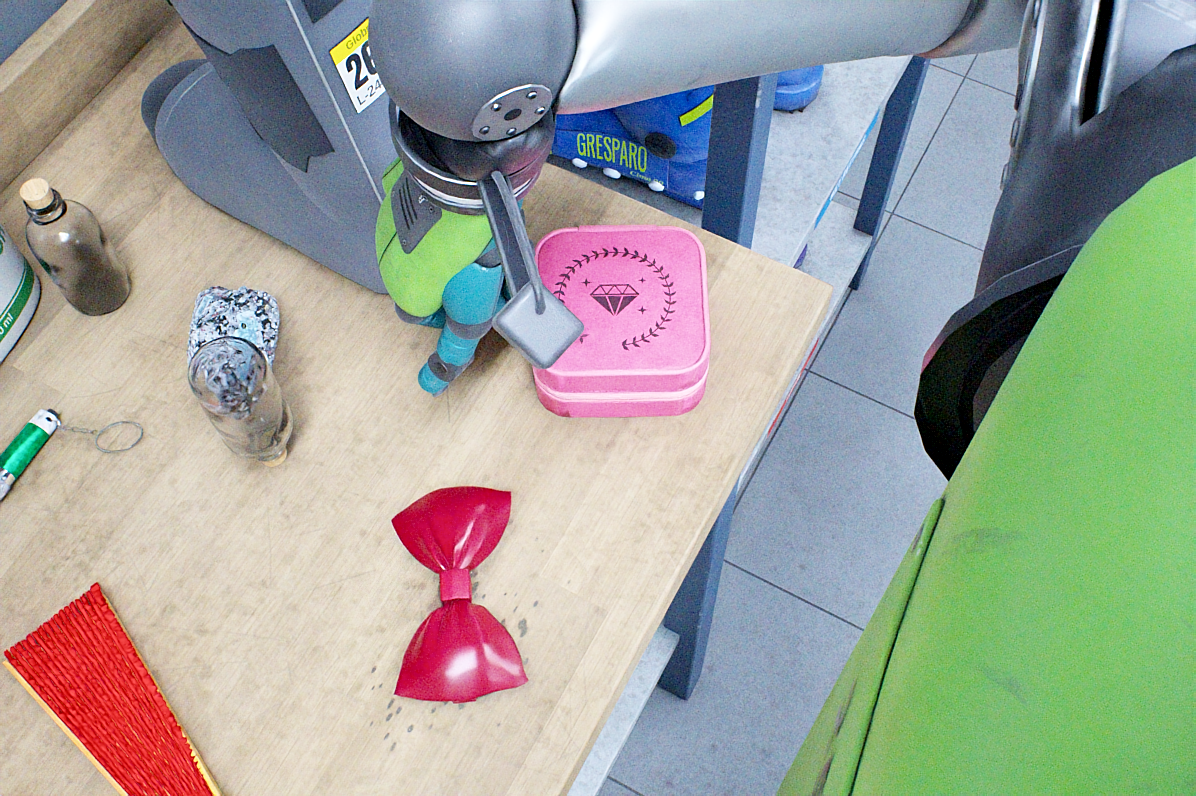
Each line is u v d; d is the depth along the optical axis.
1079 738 0.121
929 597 0.147
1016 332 0.230
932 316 1.715
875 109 1.180
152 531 0.683
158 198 0.796
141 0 0.838
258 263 0.770
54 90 0.801
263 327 0.719
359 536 0.681
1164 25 0.232
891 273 1.751
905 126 1.436
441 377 0.609
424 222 0.531
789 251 1.101
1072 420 0.141
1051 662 0.125
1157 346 0.143
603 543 0.678
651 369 0.674
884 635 0.172
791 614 1.508
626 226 0.719
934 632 0.140
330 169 0.645
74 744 0.627
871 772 0.144
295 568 0.672
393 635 0.653
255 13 0.556
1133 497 0.133
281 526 0.684
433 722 0.631
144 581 0.669
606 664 0.645
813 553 1.546
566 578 0.668
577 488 0.694
